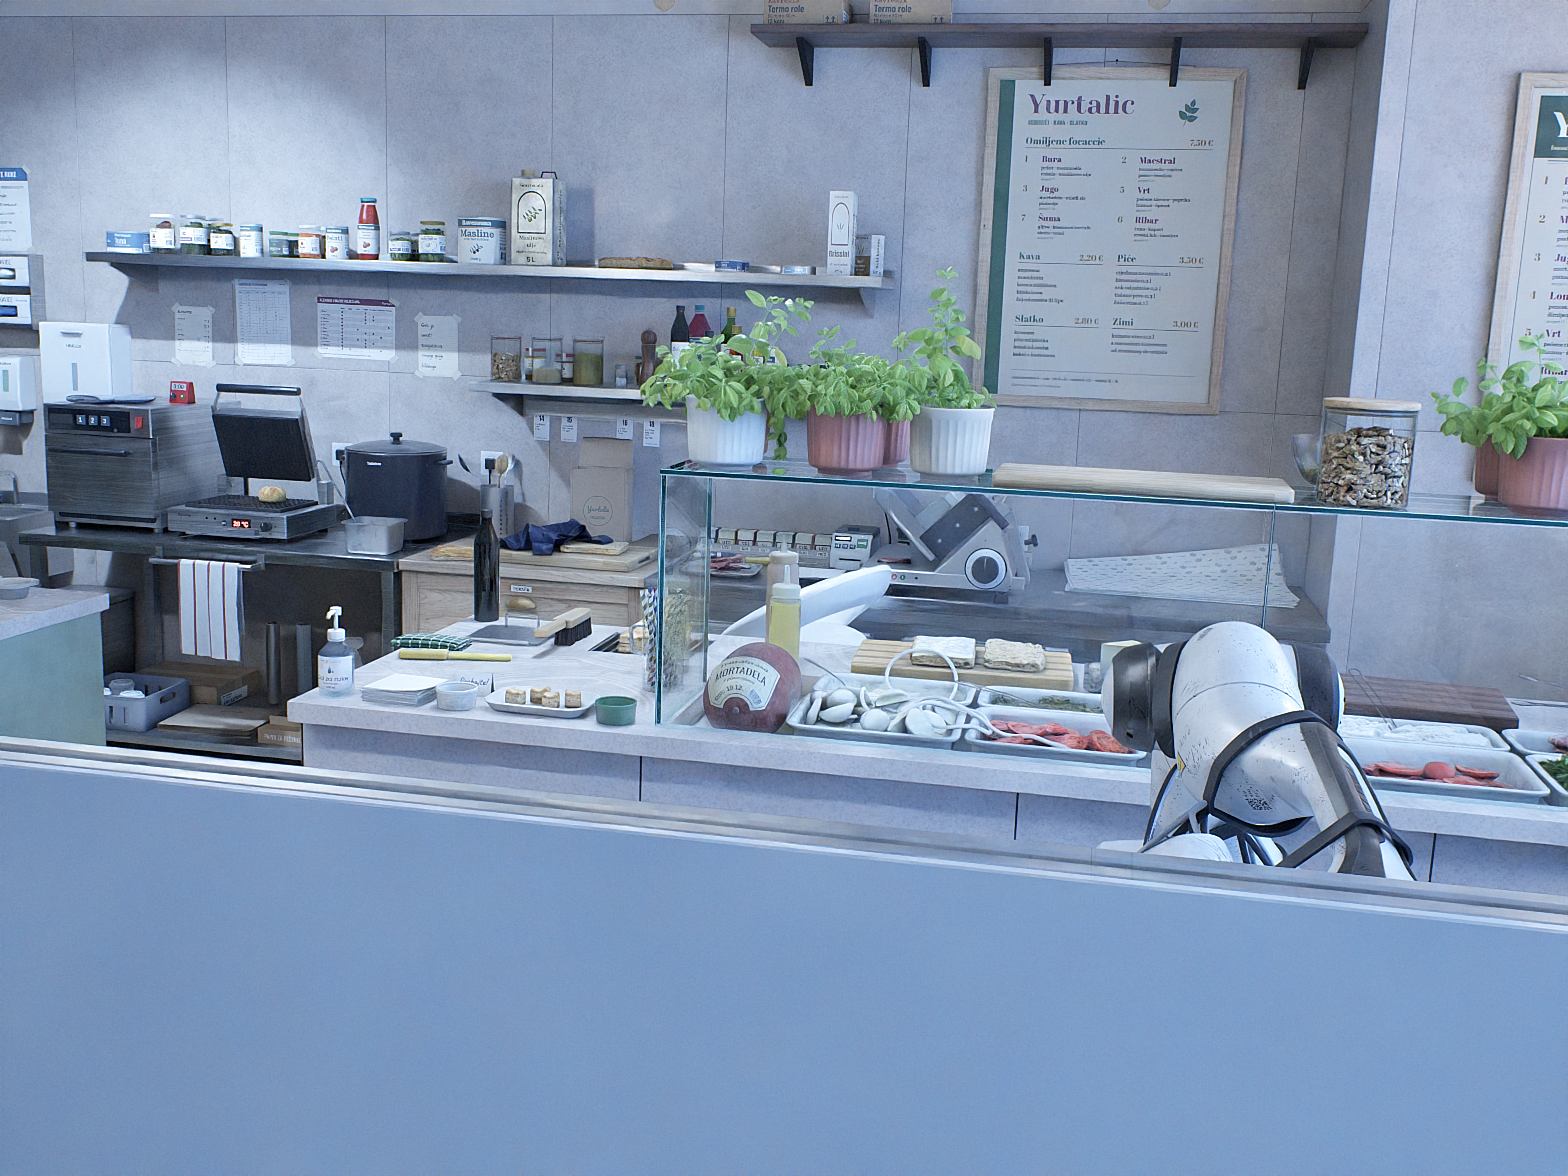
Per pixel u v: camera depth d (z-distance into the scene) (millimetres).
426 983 592
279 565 5618
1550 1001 506
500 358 5025
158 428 5025
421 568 4751
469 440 5381
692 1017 572
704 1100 576
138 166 5467
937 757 2709
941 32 4570
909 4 4624
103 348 5467
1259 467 4840
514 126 5156
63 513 5146
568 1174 594
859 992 556
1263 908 520
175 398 5236
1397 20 4065
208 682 5437
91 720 3859
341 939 597
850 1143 567
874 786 2760
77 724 3806
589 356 4989
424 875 585
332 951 599
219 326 5507
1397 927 512
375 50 5213
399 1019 598
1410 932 512
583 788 2880
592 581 4640
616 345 5210
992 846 563
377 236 5074
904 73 4863
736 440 2740
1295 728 1202
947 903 543
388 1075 603
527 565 4741
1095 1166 549
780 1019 564
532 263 4961
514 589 4717
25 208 5586
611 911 571
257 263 5109
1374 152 4130
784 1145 573
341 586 5581
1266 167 4687
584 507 5033
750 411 2693
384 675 3149
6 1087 643
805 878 553
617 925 571
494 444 5364
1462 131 4078
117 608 5598
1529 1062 511
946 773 2675
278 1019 609
